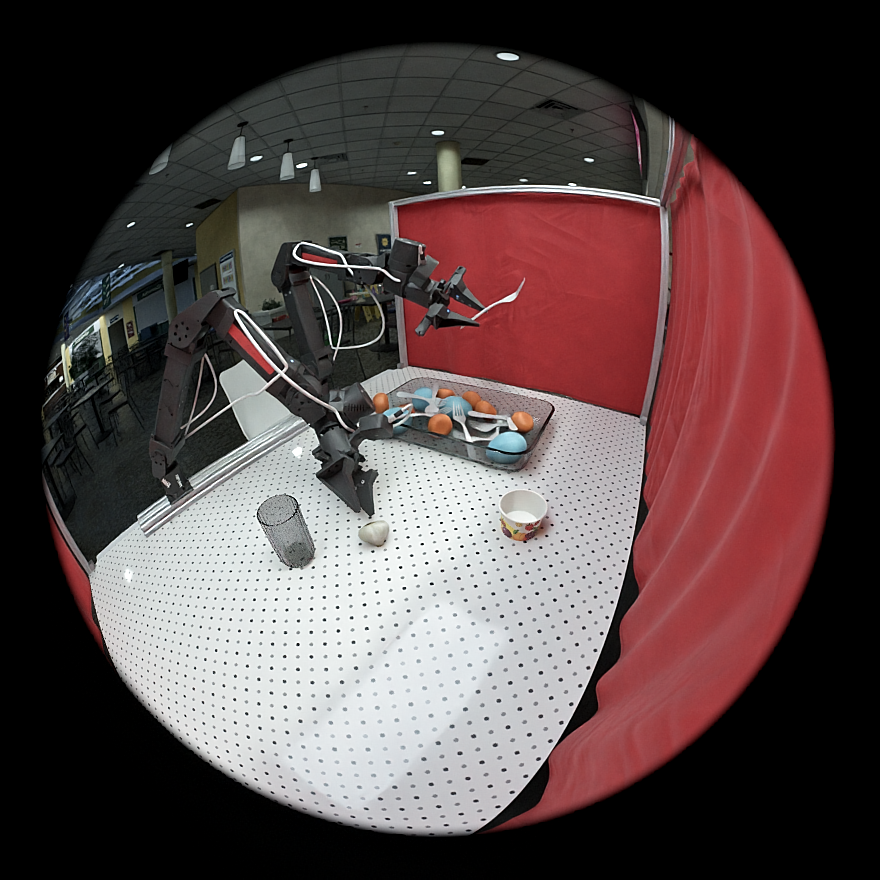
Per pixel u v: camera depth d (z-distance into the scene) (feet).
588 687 2.372
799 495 0.216
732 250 0.500
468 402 2.564
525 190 2.106
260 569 1.422
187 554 1.438
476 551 1.539
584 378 2.797
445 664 1.038
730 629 0.274
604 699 0.752
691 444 0.934
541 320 2.799
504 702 0.873
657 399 2.332
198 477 1.936
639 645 0.685
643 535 1.316
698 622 0.437
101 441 8.919
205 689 0.765
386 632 1.170
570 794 0.319
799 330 0.197
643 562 1.218
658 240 1.803
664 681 0.405
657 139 4.598
